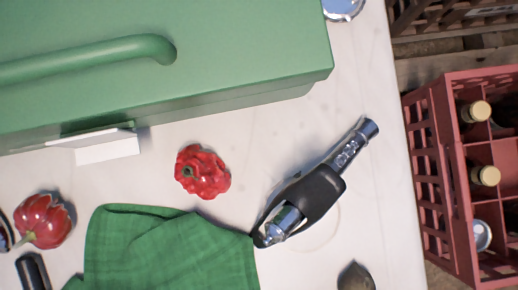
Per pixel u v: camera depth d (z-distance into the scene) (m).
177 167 0.403
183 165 0.402
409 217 0.432
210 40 0.314
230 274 0.427
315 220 0.369
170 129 0.434
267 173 0.433
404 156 0.435
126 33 0.315
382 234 0.432
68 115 0.313
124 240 0.429
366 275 0.410
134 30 0.315
